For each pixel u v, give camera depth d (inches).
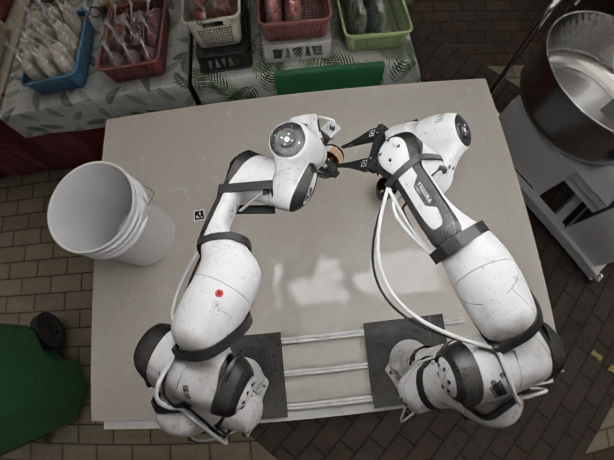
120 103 61.65
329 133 30.76
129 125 58.50
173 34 62.79
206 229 23.96
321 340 47.68
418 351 37.99
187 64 60.61
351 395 45.54
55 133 68.36
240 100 58.83
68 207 42.24
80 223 44.57
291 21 51.93
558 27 64.20
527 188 82.72
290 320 48.59
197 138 57.13
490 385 19.33
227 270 21.13
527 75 65.59
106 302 50.21
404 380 32.27
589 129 56.24
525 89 66.23
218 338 19.90
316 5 58.55
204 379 20.49
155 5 63.97
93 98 59.67
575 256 79.25
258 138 56.63
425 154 24.12
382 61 58.89
